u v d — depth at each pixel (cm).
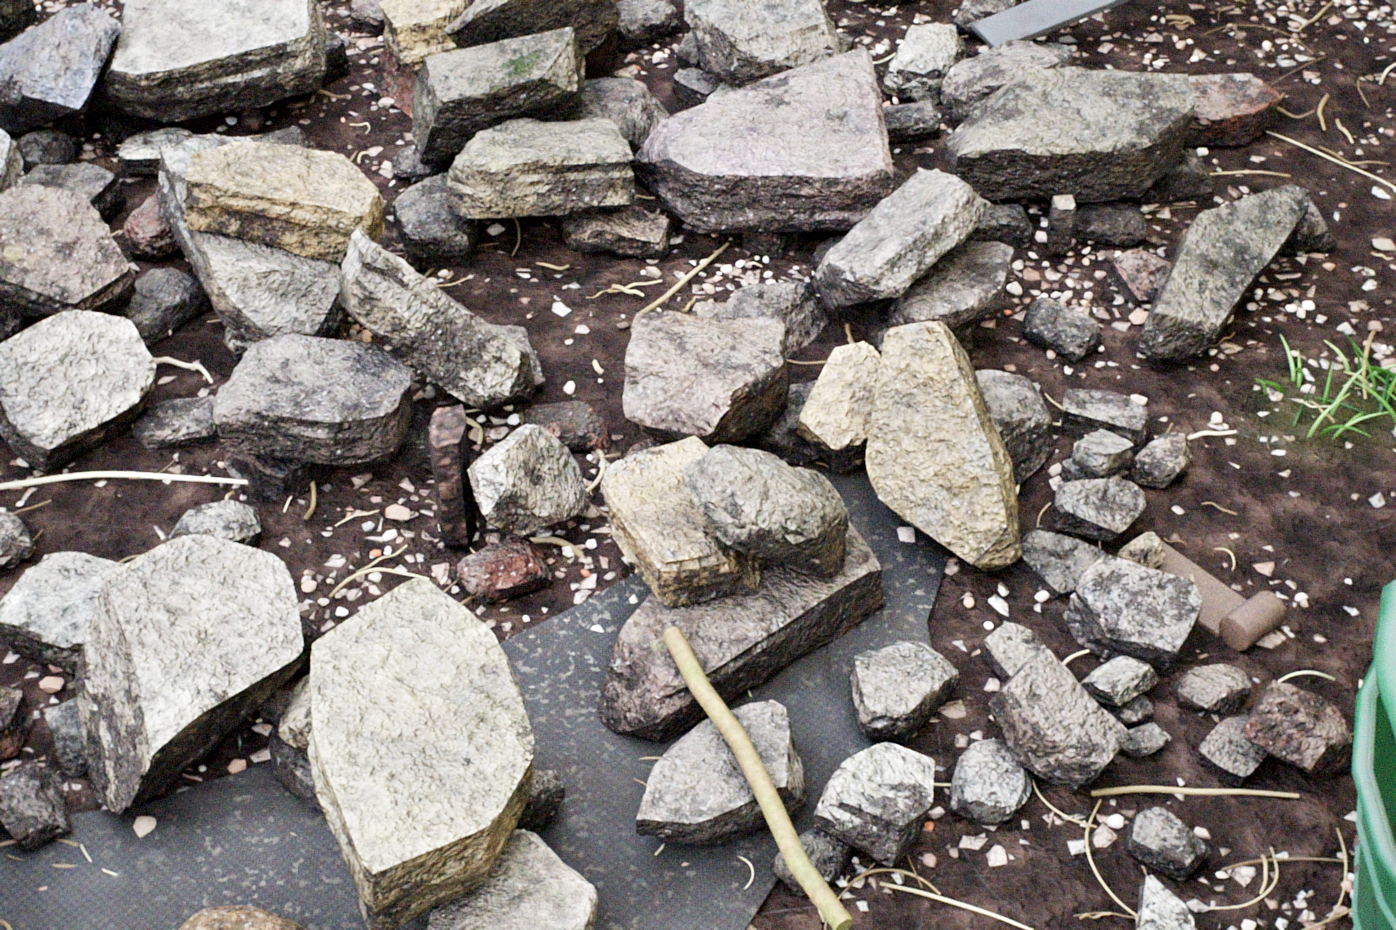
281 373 135.4
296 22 161.1
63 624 124.6
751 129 153.7
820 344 147.2
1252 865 115.1
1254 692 124.1
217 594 119.2
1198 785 119.2
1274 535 133.6
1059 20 171.7
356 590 130.5
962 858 115.3
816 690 123.7
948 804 117.6
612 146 151.7
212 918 106.1
